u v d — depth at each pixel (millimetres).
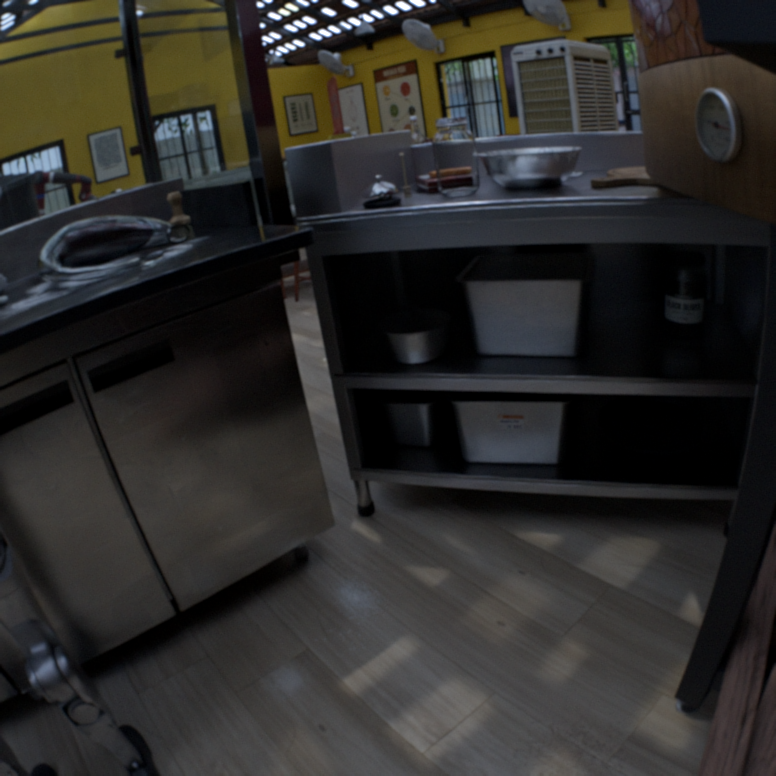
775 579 785
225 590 1399
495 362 1355
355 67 8246
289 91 8367
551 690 1000
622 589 1207
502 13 5882
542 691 1002
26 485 885
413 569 1394
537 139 1530
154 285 804
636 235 1048
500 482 1417
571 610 1184
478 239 1164
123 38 1432
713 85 526
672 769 759
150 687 1108
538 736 907
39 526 915
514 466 1445
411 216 1176
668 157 726
